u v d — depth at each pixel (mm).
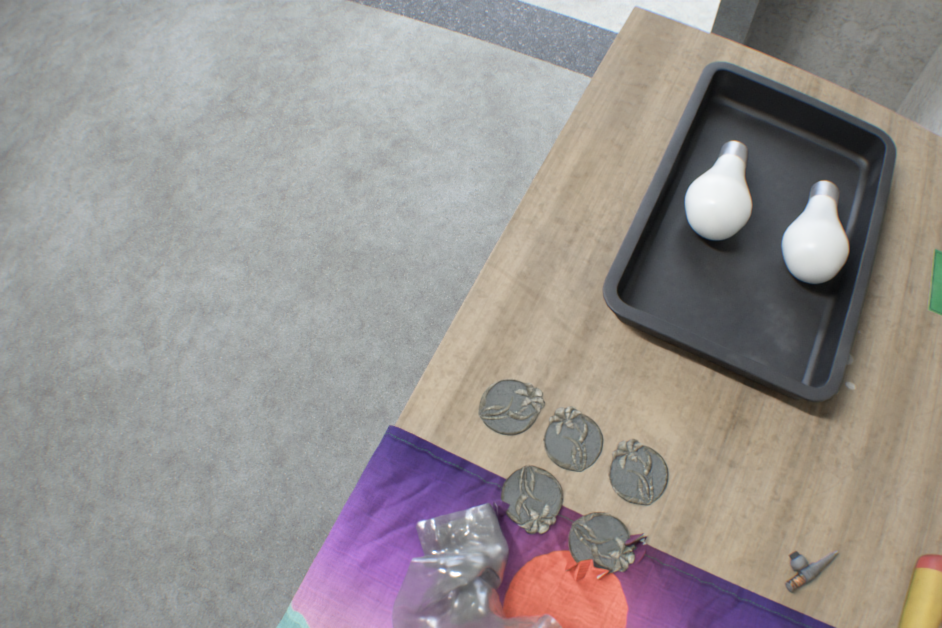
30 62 1905
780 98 632
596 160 640
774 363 561
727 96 660
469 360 568
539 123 1750
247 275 1594
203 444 1446
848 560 505
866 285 548
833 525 516
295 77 1821
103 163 1730
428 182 1684
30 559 1346
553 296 588
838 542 511
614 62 687
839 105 671
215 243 1628
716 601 496
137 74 1850
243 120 1768
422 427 547
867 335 575
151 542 1368
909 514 517
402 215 1649
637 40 699
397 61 1836
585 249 605
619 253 558
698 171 631
